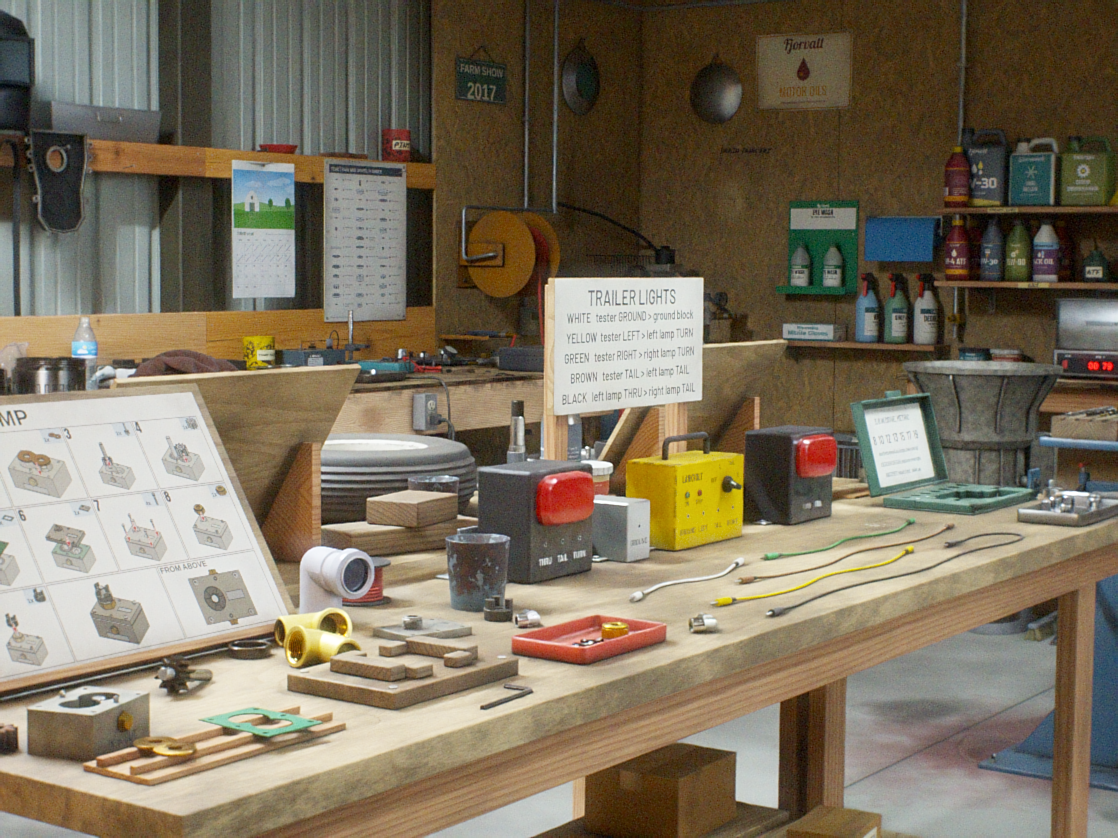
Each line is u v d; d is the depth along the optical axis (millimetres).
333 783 1618
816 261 7463
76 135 5481
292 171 6217
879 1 7249
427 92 6981
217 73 6119
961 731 5283
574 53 7461
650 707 2160
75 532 2014
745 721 5374
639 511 2735
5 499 1968
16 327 5353
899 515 3253
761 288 7617
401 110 6868
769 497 3130
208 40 5942
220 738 1688
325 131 6547
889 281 7296
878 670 6059
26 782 1582
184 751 1600
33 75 5167
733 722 5361
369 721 1779
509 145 7174
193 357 5160
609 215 7748
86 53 5679
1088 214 6828
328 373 2644
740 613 2339
